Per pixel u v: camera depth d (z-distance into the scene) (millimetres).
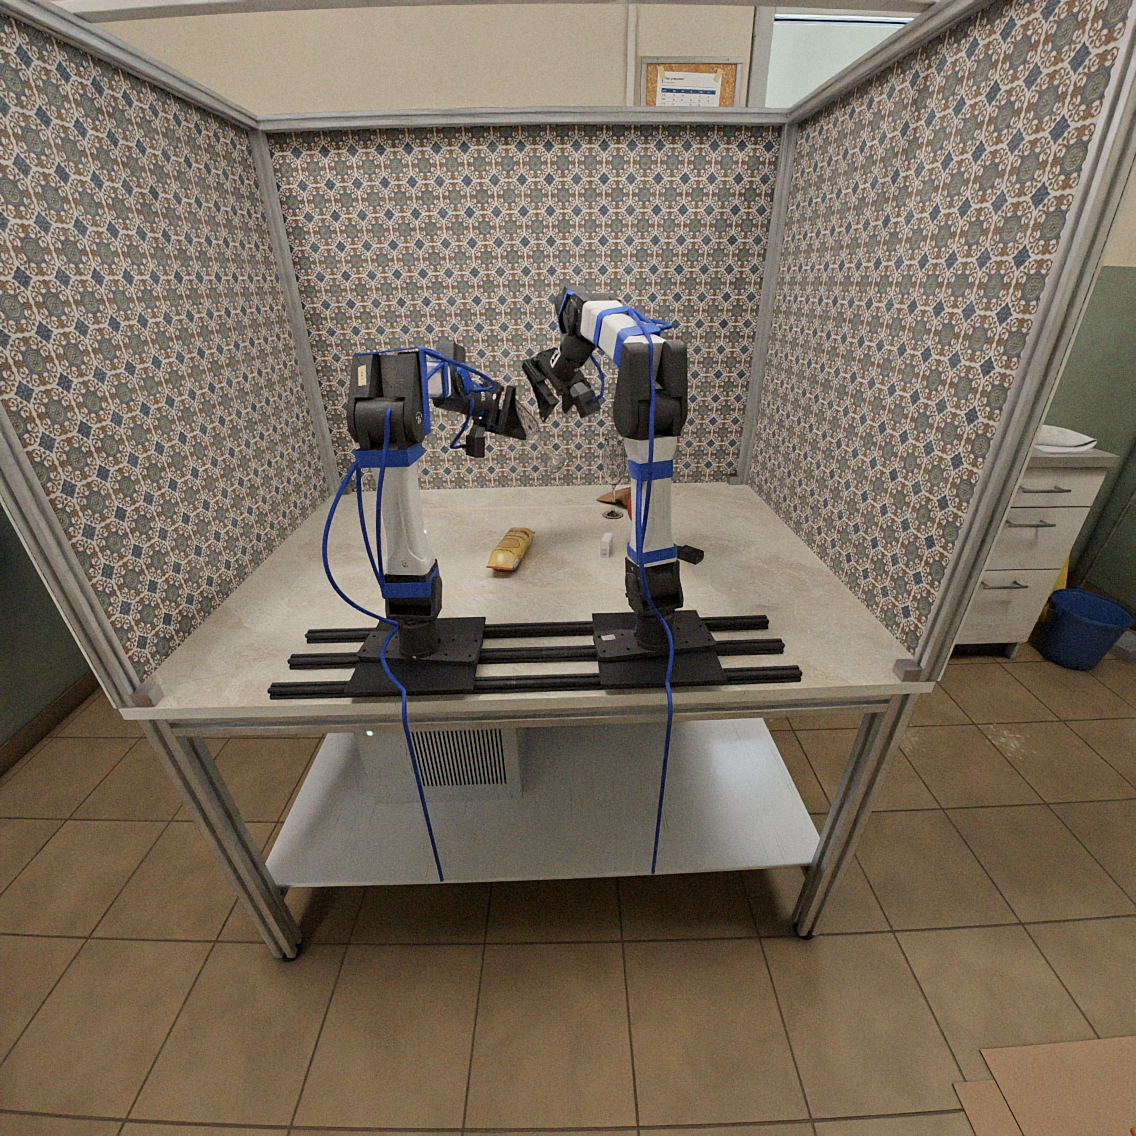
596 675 828
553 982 1158
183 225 967
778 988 1138
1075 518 1797
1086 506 1784
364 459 715
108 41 753
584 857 1177
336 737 1502
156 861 1409
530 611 1028
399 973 1176
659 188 1290
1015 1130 909
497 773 1268
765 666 840
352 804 1305
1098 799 1529
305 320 1403
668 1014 1101
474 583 1127
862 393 1010
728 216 1323
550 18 1595
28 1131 917
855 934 1233
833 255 1091
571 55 1639
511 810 1287
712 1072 1012
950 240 763
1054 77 580
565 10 1586
